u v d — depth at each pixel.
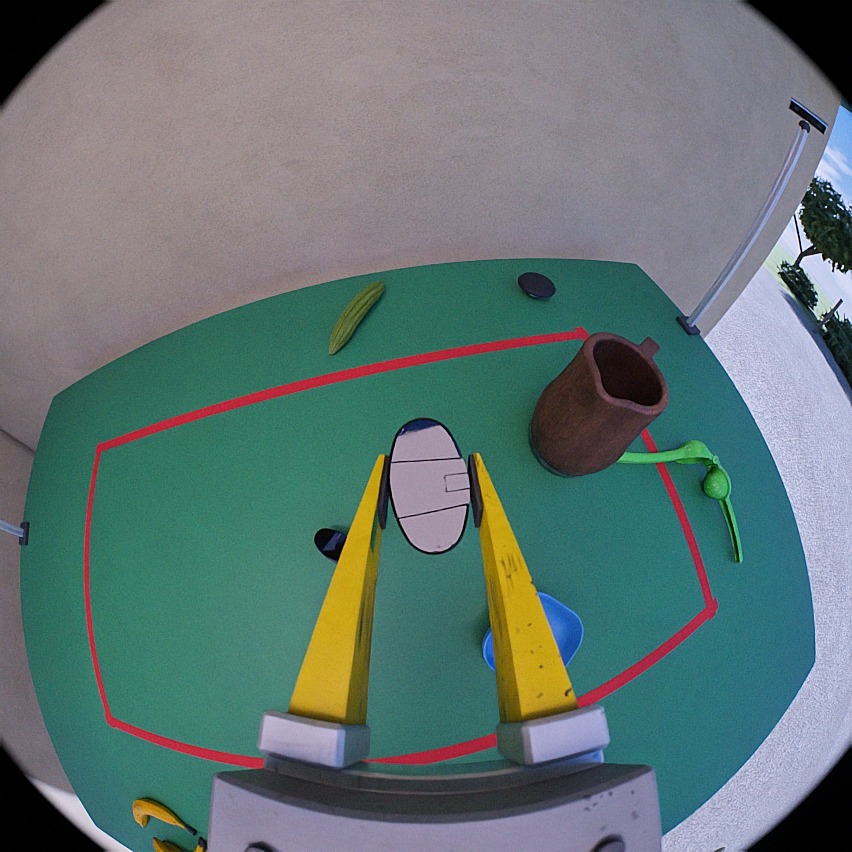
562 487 0.370
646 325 0.544
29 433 0.557
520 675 0.053
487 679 0.257
